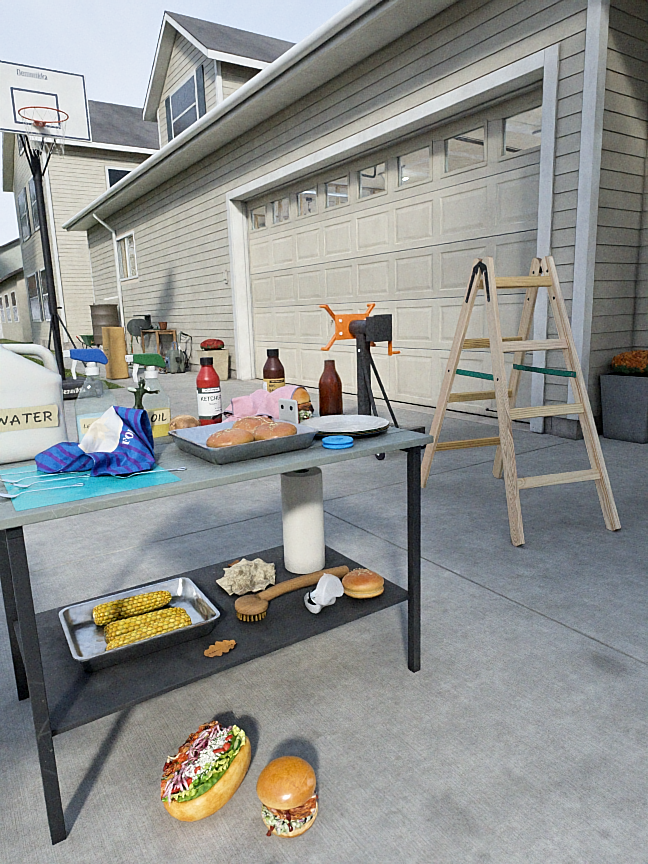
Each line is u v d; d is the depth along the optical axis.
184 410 5.818
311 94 5.991
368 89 5.260
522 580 1.981
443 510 2.692
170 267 10.065
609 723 1.295
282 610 1.412
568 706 1.354
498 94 4.276
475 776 1.161
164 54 11.945
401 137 5.219
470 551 2.231
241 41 11.242
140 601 1.396
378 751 1.236
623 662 1.512
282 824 1.037
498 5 4.036
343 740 1.271
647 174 3.943
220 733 1.176
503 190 4.476
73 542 2.457
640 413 3.777
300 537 1.582
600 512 2.598
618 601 1.821
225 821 1.078
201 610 1.389
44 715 0.997
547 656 1.549
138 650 1.225
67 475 1.140
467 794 1.119
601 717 1.314
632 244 4.003
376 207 5.728
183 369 9.702
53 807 1.029
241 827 1.064
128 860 1.007
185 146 7.788
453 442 2.973
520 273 4.449
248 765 1.154
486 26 4.140
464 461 3.535
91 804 1.126
